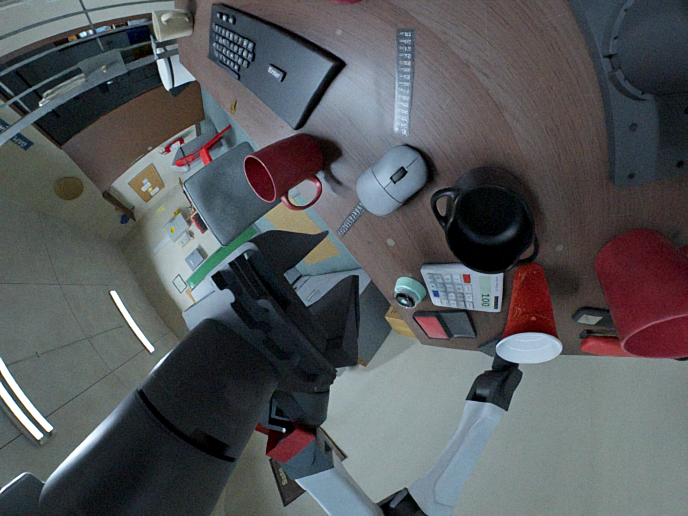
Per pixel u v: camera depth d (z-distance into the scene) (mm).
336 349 90
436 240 223
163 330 2080
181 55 188
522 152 72
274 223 2592
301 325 73
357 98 154
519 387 274
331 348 92
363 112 165
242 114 287
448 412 465
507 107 57
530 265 112
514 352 98
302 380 72
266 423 126
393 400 773
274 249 78
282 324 65
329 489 68
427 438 405
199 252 3024
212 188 717
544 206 76
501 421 226
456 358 718
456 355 735
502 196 112
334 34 91
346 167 246
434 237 223
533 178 75
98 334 576
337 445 629
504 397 104
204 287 100
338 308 123
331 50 111
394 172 171
